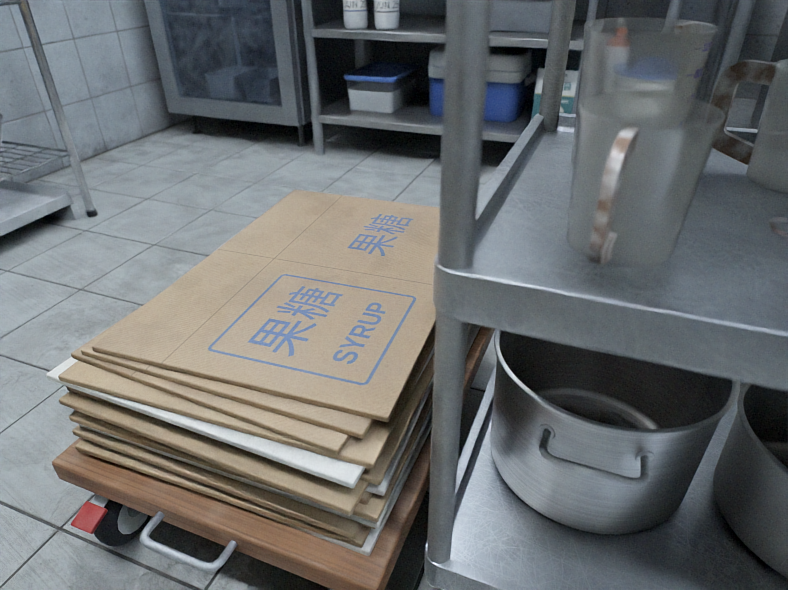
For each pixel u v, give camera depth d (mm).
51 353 1134
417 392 642
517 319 376
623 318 347
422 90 2417
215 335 654
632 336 351
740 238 451
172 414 592
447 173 345
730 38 1493
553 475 581
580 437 536
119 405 638
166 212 1717
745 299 376
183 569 741
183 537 780
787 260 420
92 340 675
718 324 326
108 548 770
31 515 816
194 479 628
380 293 726
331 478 523
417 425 648
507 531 613
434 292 402
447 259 375
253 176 1970
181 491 650
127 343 643
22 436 944
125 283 1363
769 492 544
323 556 580
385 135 2360
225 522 615
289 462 538
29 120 1915
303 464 533
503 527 617
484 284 372
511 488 649
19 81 1858
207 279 762
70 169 2054
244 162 2095
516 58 1845
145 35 2293
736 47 1491
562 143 663
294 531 604
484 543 601
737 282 394
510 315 377
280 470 562
